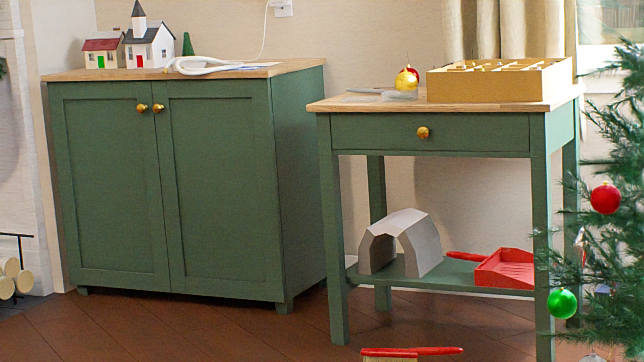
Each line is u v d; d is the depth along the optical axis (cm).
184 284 359.8
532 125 276.4
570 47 318.5
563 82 294.6
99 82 358.4
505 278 293.4
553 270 229.2
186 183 352.0
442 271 314.0
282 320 342.3
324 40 361.1
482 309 339.9
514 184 341.6
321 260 366.3
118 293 384.5
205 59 353.1
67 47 387.3
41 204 384.6
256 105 333.1
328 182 306.5
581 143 329.3
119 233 368.8
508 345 306.8
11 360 322.1
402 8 346.3
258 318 345.9
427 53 345.7
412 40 347.0
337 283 311.9
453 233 354.4
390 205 362.7
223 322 344.3
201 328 339.8
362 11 352.8
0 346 335.6
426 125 289.7
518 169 340.0
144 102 351.9
